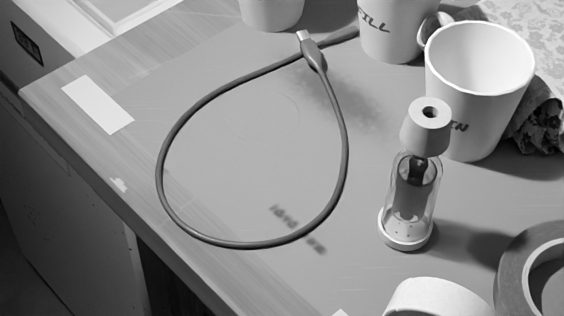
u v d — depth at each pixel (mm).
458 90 579
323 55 722
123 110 680
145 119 674
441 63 638
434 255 589
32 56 925
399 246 586
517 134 638
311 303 564
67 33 833
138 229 635
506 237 599
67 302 1531
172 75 706
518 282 551
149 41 735
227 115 676
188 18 755
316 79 703
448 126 507
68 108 682
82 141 659
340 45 731
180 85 699
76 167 677
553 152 646
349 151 651
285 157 647
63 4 862
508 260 562
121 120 673
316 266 583
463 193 624
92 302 1361
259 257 588
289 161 645
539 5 749
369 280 575
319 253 590
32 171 1208
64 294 1513
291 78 704
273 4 713
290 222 607
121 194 626
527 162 644
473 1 769
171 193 625
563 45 717
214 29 745
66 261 1351
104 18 851
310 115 676
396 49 700
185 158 647
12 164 1286
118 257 1089
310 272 580
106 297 1264
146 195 624
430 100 516
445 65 642
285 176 635
